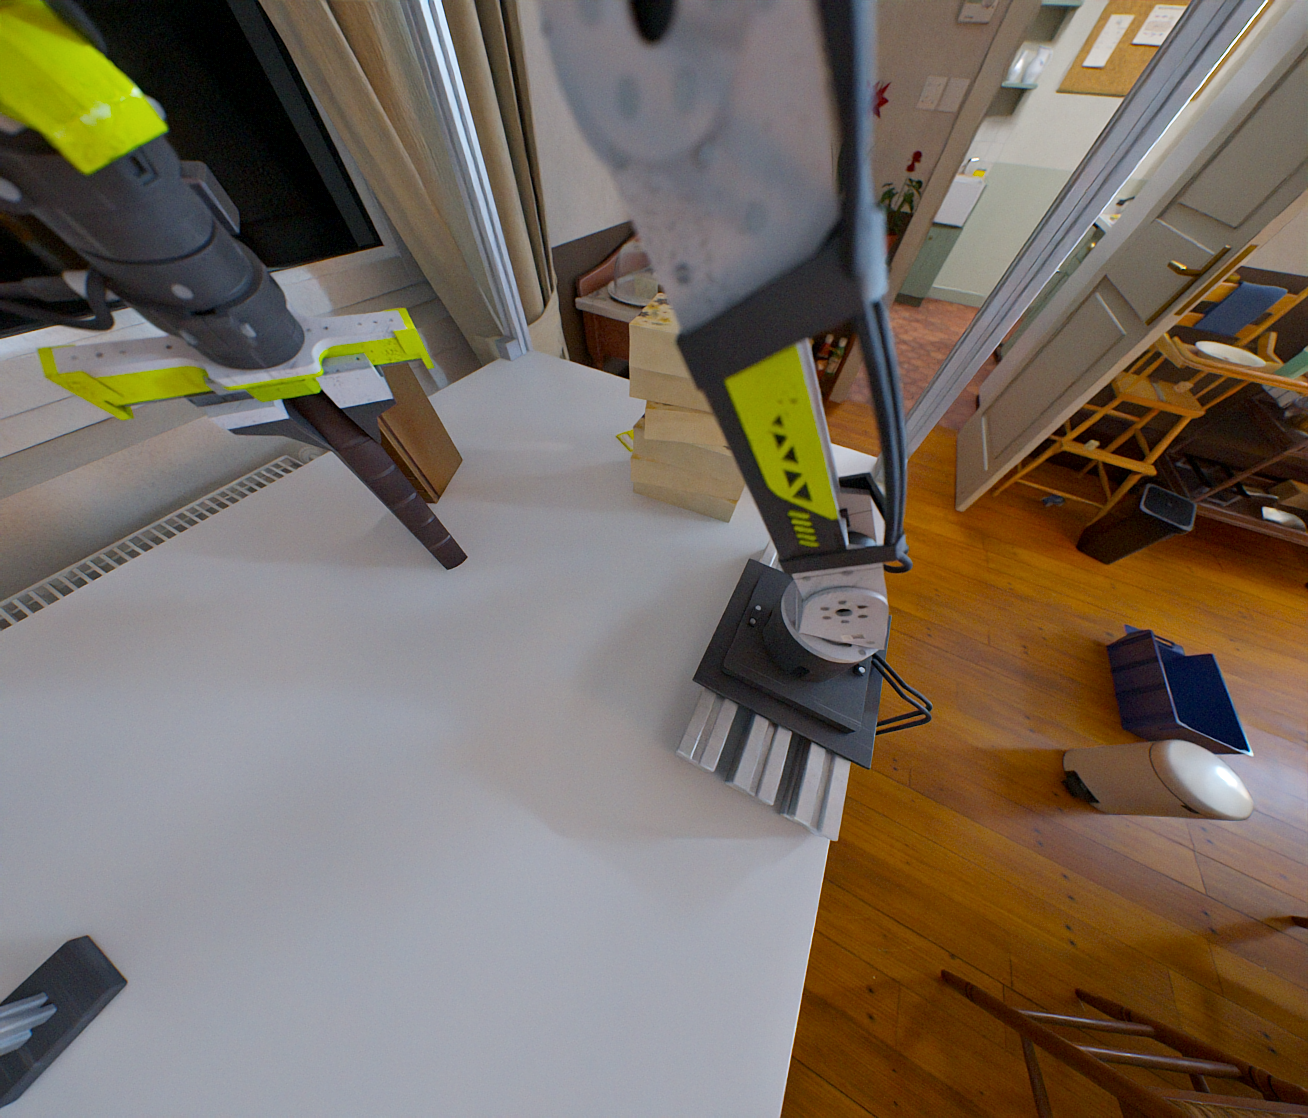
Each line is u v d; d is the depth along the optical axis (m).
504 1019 0.244
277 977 0.250
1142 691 1.259
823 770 0.314
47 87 0.114
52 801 0.300
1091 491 2.061
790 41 0.071
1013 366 2.261
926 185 1.632
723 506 0.512
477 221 0.623
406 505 0.361
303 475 0.542
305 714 0.349
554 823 0.309
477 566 0.461
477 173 0.580
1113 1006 0.808
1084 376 1.387
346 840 0.295
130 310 0.564
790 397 0.126
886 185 1.621
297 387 0.219
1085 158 0.334
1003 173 3.151
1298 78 1.046
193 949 0.255
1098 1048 0.639
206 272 0.165
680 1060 0.238
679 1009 0.251
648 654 0.404
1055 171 3.029
